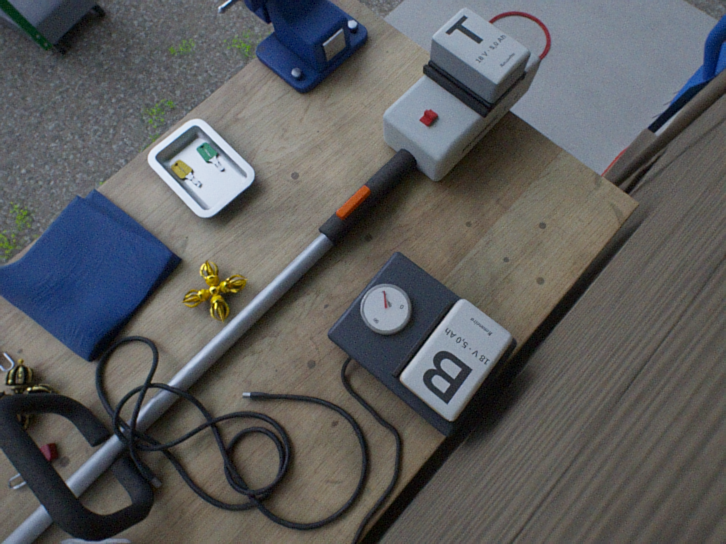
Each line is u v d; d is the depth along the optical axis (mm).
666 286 356
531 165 652
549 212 629
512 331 580
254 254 622
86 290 600
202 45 1806
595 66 1718
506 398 527
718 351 223
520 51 547
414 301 535
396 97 694
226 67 1769
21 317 604
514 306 590
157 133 1685
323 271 612
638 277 441
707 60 972
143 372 577
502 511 297
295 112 691
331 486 530
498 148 662
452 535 341
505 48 549
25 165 1657
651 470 197
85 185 1626
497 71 539
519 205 634
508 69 540
